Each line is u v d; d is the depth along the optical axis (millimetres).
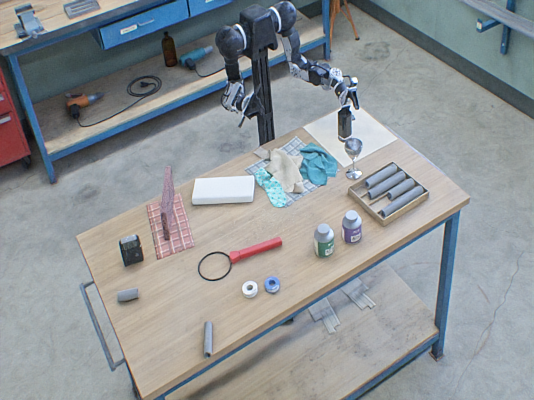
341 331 2761
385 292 2897
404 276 3204
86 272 3437
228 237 2291
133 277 2190
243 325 1993
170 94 4310
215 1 4060
